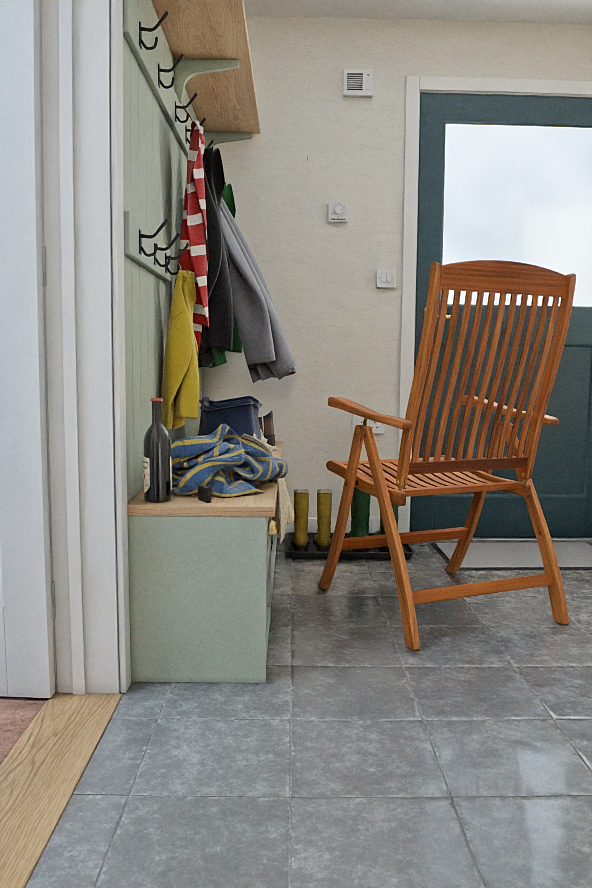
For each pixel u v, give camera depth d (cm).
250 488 194.2
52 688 173.4
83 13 158.8
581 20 312.3
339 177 322.7
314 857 117.8
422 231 325.7
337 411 334.3
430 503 339.5
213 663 183.3
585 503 340.0
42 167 163.2
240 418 242.8
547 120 320.6
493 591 220.6
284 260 326.6
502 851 119.3
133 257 178.4
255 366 297.4
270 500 186.8
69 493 169.6
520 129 322.3
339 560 301.8
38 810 128.4
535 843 121.3
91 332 166.7
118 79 162.3
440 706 172.0
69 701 171.4
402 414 332.8
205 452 203.3
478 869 115.0
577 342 331.7
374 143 321.1
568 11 304.6
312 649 206.5
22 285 161.2
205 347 257.5
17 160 158.2
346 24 315.3
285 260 326.6
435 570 288.0
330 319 329.7
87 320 166.4
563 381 334.8
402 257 325.6
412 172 320.9
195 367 221.8
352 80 314.7
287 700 174.6
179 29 218.6
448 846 120.6
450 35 316.1
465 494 340.1
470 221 326.7
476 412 220.0
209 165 256.7
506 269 204.9
